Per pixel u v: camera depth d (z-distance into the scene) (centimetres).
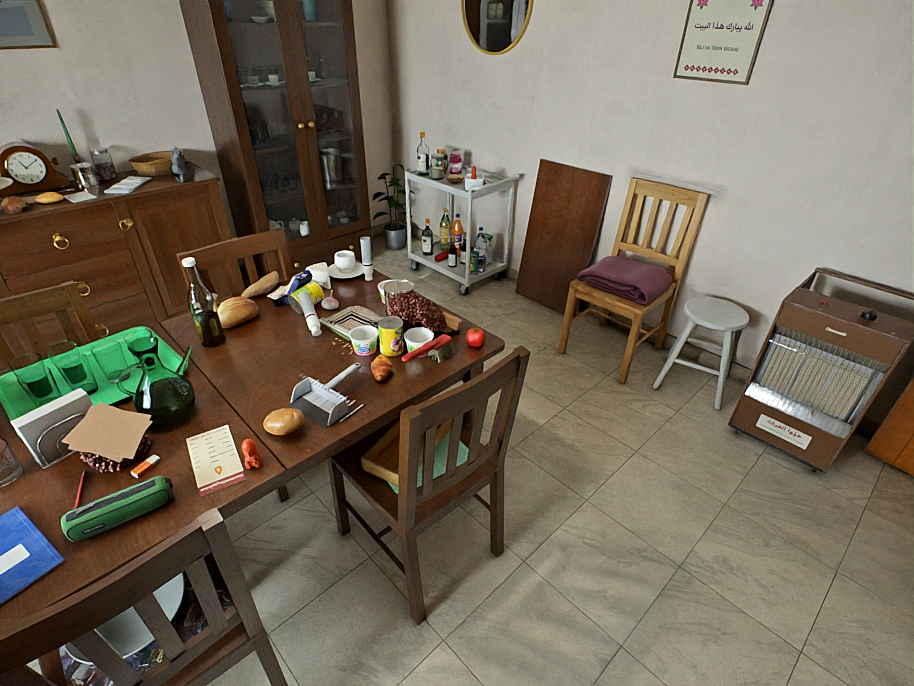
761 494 208.2
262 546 185.9
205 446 124.0
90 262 255.7
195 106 300.0
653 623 164.2
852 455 226.9
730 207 242.2
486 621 164.1
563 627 162.8
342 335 164.6
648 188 263.4
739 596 172.0
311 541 187.8
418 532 146.1
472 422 179.1
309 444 125.0
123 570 80.2
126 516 104.3
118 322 276.9
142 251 270.2
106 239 256.3
